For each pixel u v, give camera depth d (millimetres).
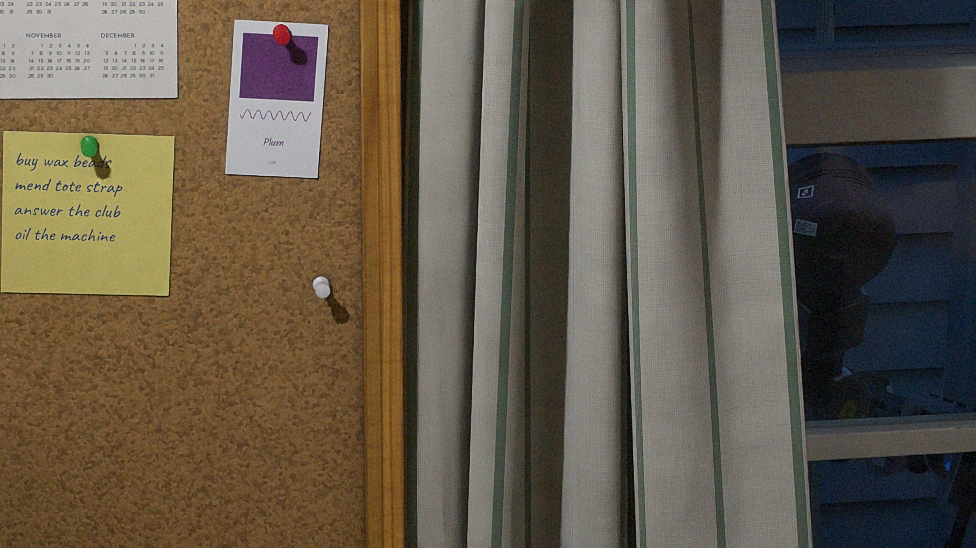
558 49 1408
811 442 1580
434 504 1445
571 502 1479
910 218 3582
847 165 2273
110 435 1395
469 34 1362
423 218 1391
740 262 1413
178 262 1370
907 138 1522
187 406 1397
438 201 1389
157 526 1416
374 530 1431
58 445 1392
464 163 1387
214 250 1371
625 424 1435
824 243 2228
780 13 3458
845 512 3719
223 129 1351
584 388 1422
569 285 1442
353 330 1397
